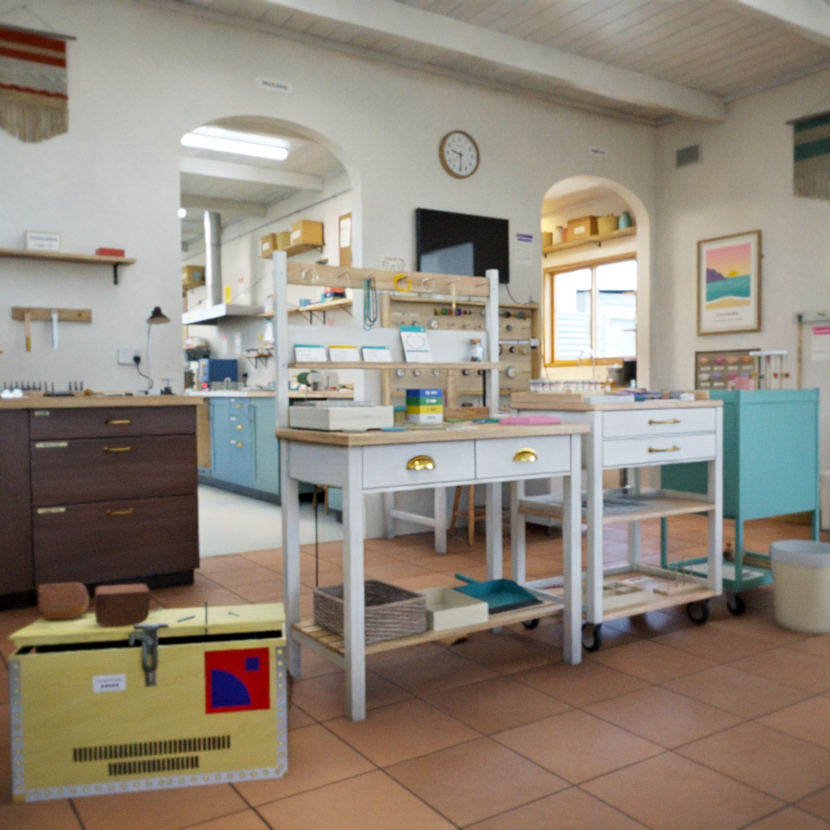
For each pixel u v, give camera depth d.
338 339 2.737
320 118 4.783
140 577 3.784
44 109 3.958
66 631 1.892
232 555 4.577
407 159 5.116
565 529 2.737
